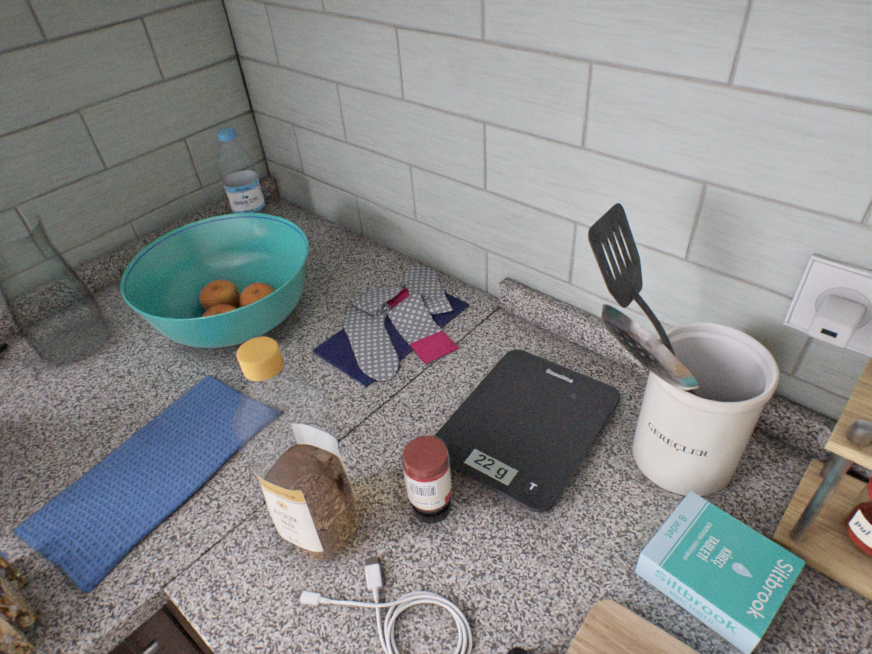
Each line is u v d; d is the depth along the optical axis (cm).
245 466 76.1
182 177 113.0
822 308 59.3
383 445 77.1
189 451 77.9
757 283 66.8
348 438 78.4
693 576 57.5
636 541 64.9
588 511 68.0
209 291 96.6
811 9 50.5
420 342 90.6
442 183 92.8
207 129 113.1
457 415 77.2
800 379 69.8
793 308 65.0
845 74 51.3
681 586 57.5
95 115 97.6
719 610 55.1
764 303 67.5
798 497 65.7
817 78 52.8
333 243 114.1
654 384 63.6
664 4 57.9
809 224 59.8
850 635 56.4
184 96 107.2
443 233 99.2
